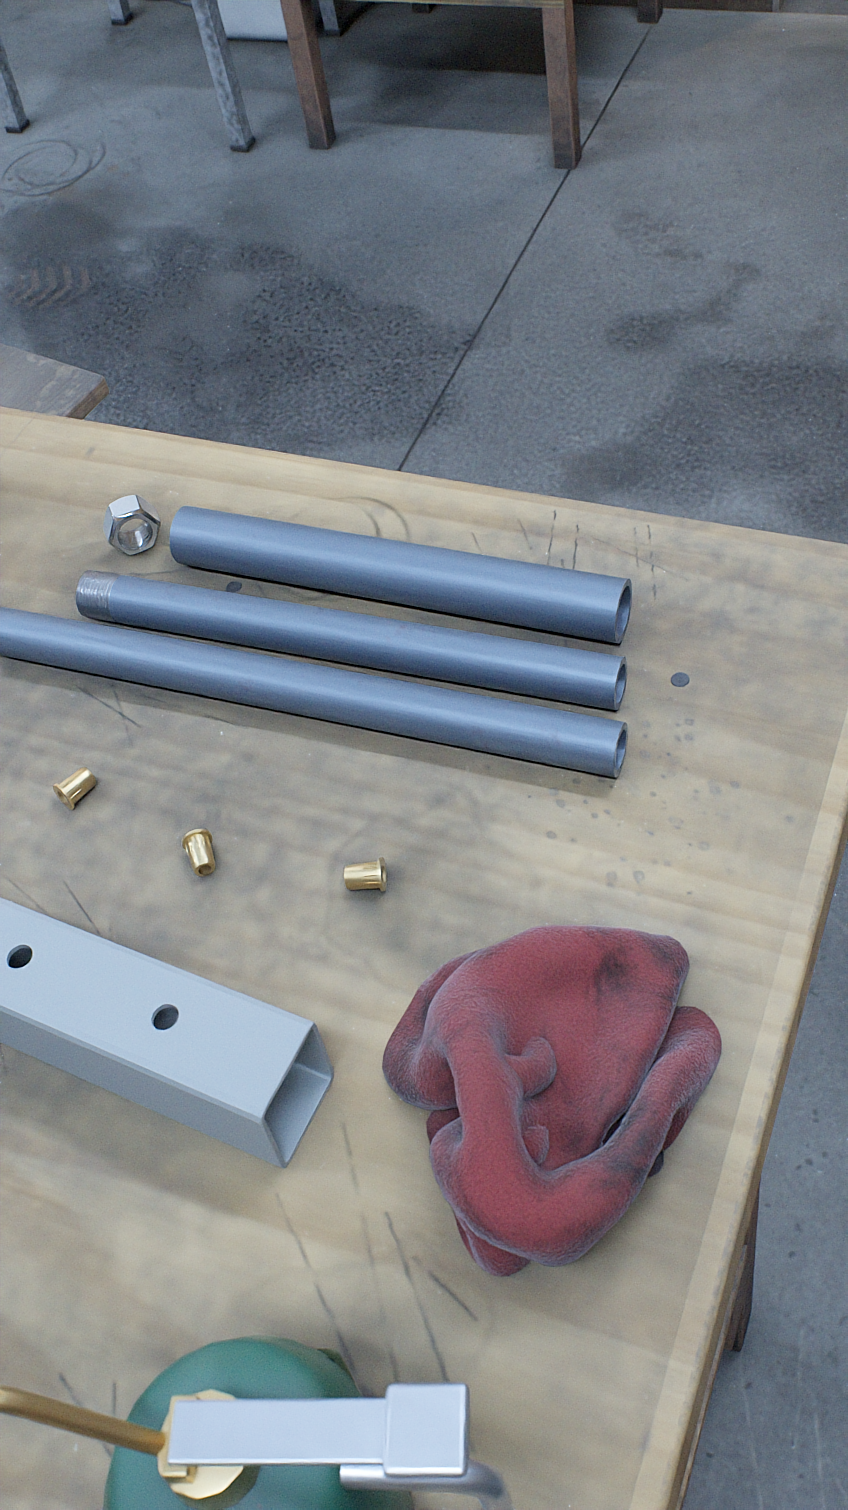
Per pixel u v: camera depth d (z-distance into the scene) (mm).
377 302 2237
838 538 1783
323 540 656
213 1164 503
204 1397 354
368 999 535
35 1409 330
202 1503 343
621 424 1975
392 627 622
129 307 2328
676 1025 510
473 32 2743
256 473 734
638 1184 451
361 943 551
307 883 572
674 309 2118
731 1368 1207
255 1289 474
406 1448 331
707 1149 481
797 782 568
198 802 605
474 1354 451
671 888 546
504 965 501
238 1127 485
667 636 625
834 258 2139
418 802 589
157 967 511
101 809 611
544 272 2223
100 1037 496
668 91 2505
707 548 655
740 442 1918
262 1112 471
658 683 610
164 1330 470
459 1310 460
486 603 629
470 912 552
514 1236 438
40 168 2657
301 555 657
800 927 528
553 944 506
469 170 2438
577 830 569
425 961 542
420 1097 495
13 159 2694
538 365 2082
